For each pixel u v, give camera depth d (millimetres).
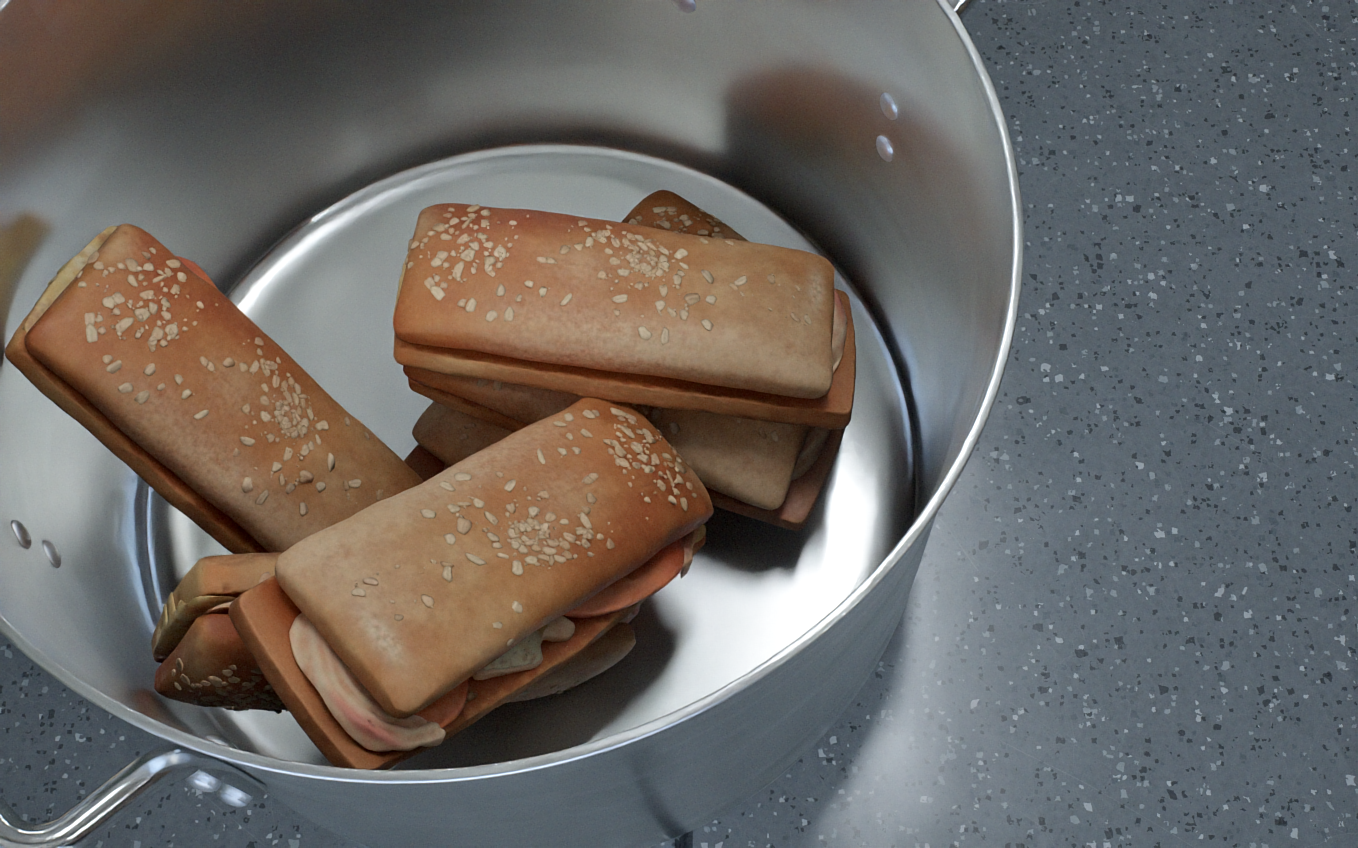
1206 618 720
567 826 580
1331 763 690
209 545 742
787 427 680
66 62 616
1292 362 773
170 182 708
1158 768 691
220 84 696
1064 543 737
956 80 575
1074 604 724
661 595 726
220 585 559
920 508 721
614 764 492
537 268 639
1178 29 860
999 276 541
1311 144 827
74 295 604
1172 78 847
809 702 587
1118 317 786
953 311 627
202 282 643
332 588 531
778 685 509
